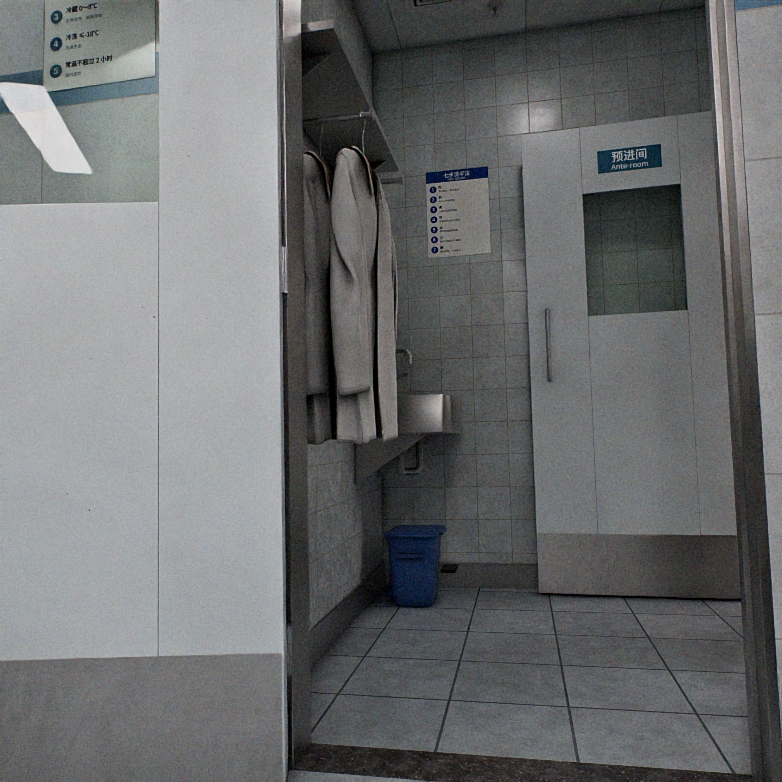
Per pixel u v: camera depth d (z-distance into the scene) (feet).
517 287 9.850
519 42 10.087
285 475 4.544
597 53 9.838
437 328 10.053
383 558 9.990
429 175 10.229
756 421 3.969
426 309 10.107
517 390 9.752
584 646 6.812
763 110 4.076
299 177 4.987
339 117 6.040
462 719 5.123
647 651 6.611
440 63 10.318
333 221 5.202
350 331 5.152
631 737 4.754
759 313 4.005
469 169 10.108
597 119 9.775
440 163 10.213
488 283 9.942
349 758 4.540
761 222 4.036
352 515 8.287
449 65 10.286
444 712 5.262
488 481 9.750
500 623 7.719
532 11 9.609
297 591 4.605
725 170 4.244
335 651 6.841
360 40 9.759
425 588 8.517
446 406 8.238
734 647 6.669
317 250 5.352
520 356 9.775
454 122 10.210
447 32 10.060
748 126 4.087
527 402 9.711
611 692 5.587
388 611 8.373
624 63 9.749
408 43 10.317
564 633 7.273
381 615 8.192
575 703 5.377
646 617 7.825
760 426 3.963
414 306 10.148
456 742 4.740
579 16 9.750
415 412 8.277
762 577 3.907
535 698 5.498
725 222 4.223
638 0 9.420
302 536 4.751
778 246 4.008
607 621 7.697
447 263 10.088
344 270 5.219
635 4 9.507
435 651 6.766
